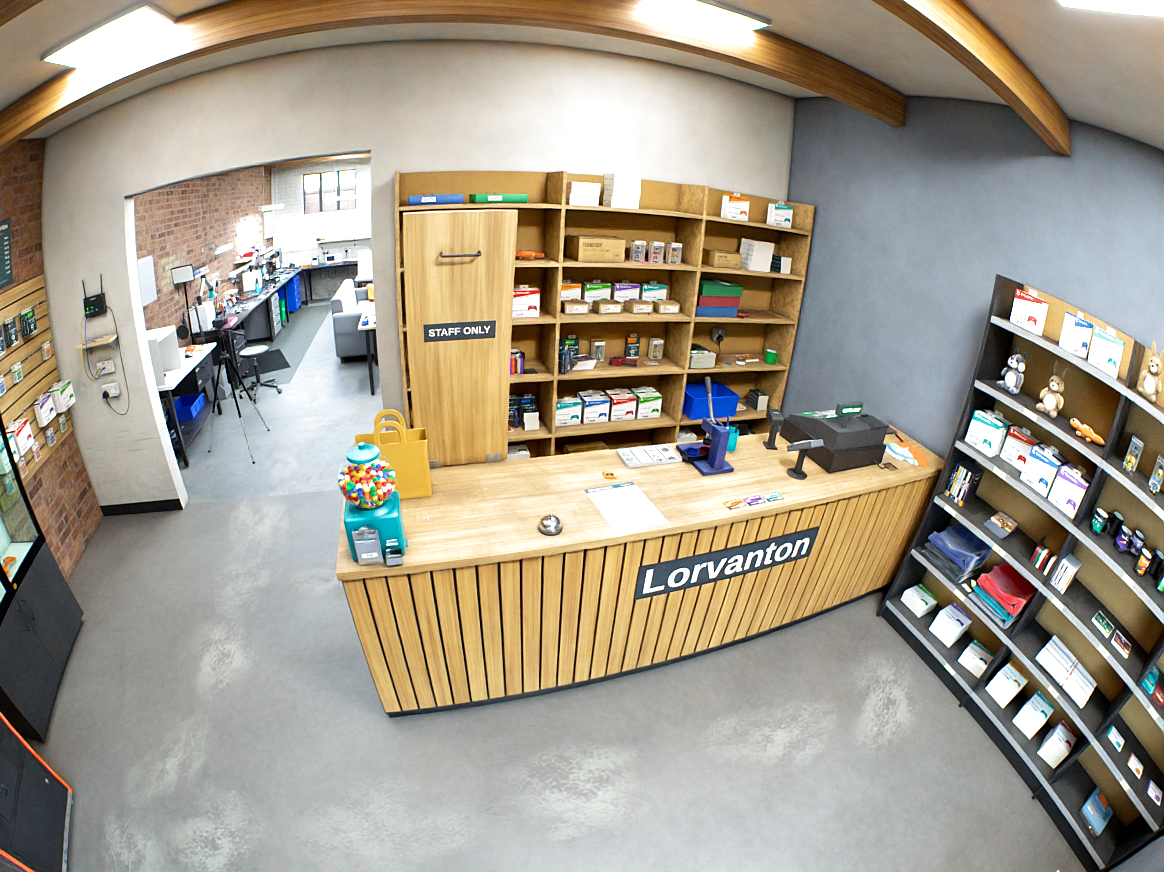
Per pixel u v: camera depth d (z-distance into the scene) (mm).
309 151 2400
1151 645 936
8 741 716
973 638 2168
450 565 1616
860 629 2512
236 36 1208
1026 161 1482
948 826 1326
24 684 1152
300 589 2614
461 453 2111
